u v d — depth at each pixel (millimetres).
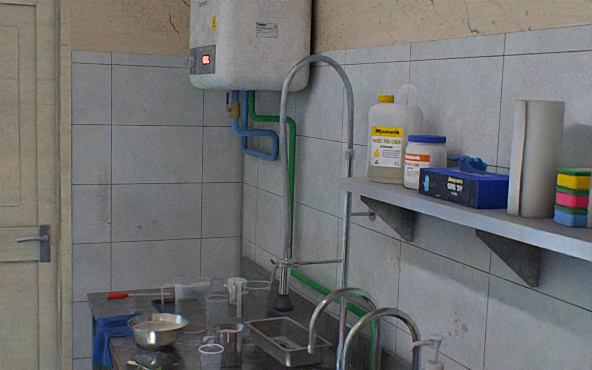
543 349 1568
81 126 3077
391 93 2134
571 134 1483
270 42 2507
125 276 3225
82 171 3101
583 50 1450
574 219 1301
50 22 3066
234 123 2816
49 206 3154
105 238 3171
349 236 2218
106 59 3082
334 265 2502
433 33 1938
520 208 1415
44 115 3102
